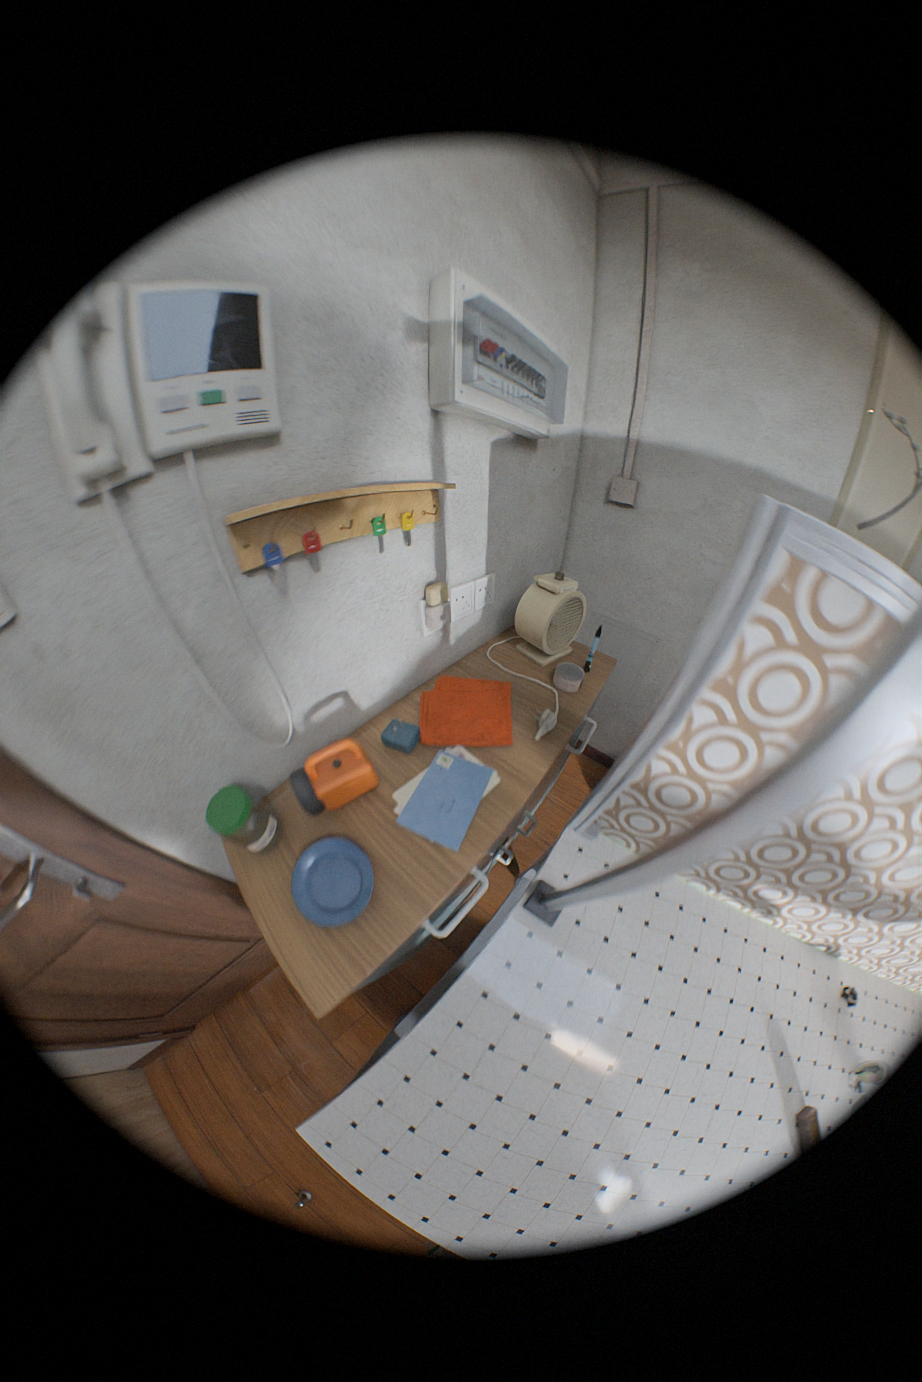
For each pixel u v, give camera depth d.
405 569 0.441
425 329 0.191
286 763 0.415
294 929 0.248
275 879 0.294
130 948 0.168
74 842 0.109
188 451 0.120
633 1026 0.197
